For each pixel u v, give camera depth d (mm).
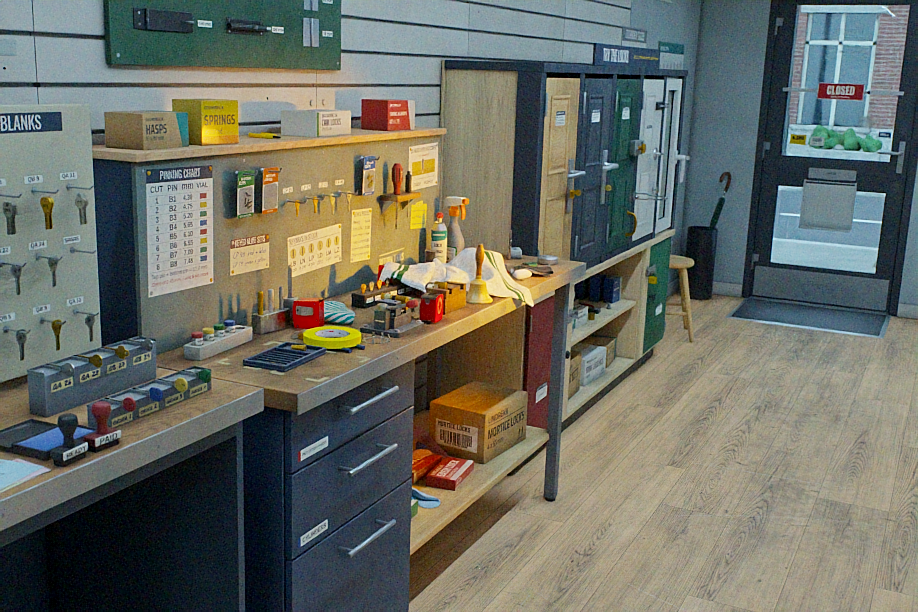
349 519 2306
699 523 3505
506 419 3372
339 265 2843
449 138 3695
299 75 2886
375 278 3032
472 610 2892
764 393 4974
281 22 2751
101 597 2153
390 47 3313
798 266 6943
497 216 3670
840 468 4048
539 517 3507
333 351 2299
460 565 3150
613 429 4397
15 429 1638
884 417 4683
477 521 3459
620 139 4358
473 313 2703
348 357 2256
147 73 2355
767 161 6895
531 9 4307
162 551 2049
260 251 2507
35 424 1663
